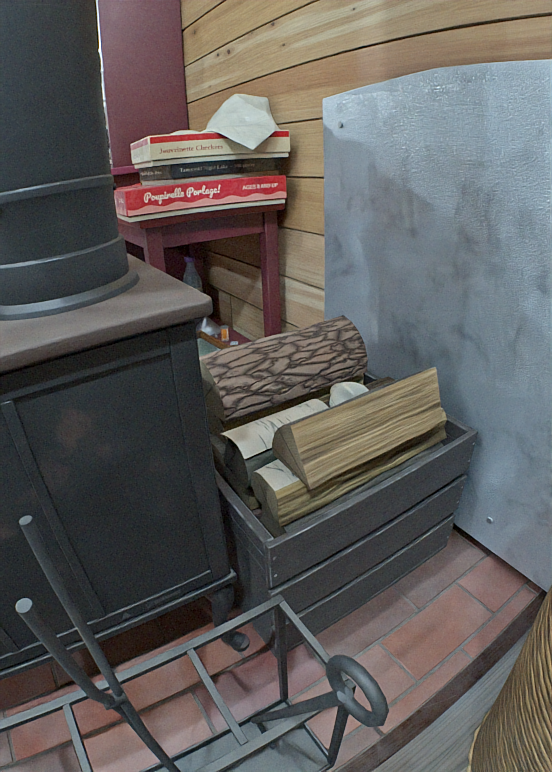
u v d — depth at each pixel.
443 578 0.790
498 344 0.665
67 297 0.395
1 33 0.271
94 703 0.591
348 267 0.927
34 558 0.413
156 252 0.991
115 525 0.454
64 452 0.390
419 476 0.657
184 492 0.488
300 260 1.140
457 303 0.713
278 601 0.447
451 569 0.807
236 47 1.059
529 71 0.463
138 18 1.183
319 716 0.576
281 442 0.585
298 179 1.036
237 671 0.651
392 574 0.763
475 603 0.730
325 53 0.806
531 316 0.597
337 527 0.587
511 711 0.367
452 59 0.584
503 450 0.712
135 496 0.454
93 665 0.653
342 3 0.713
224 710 0.340
